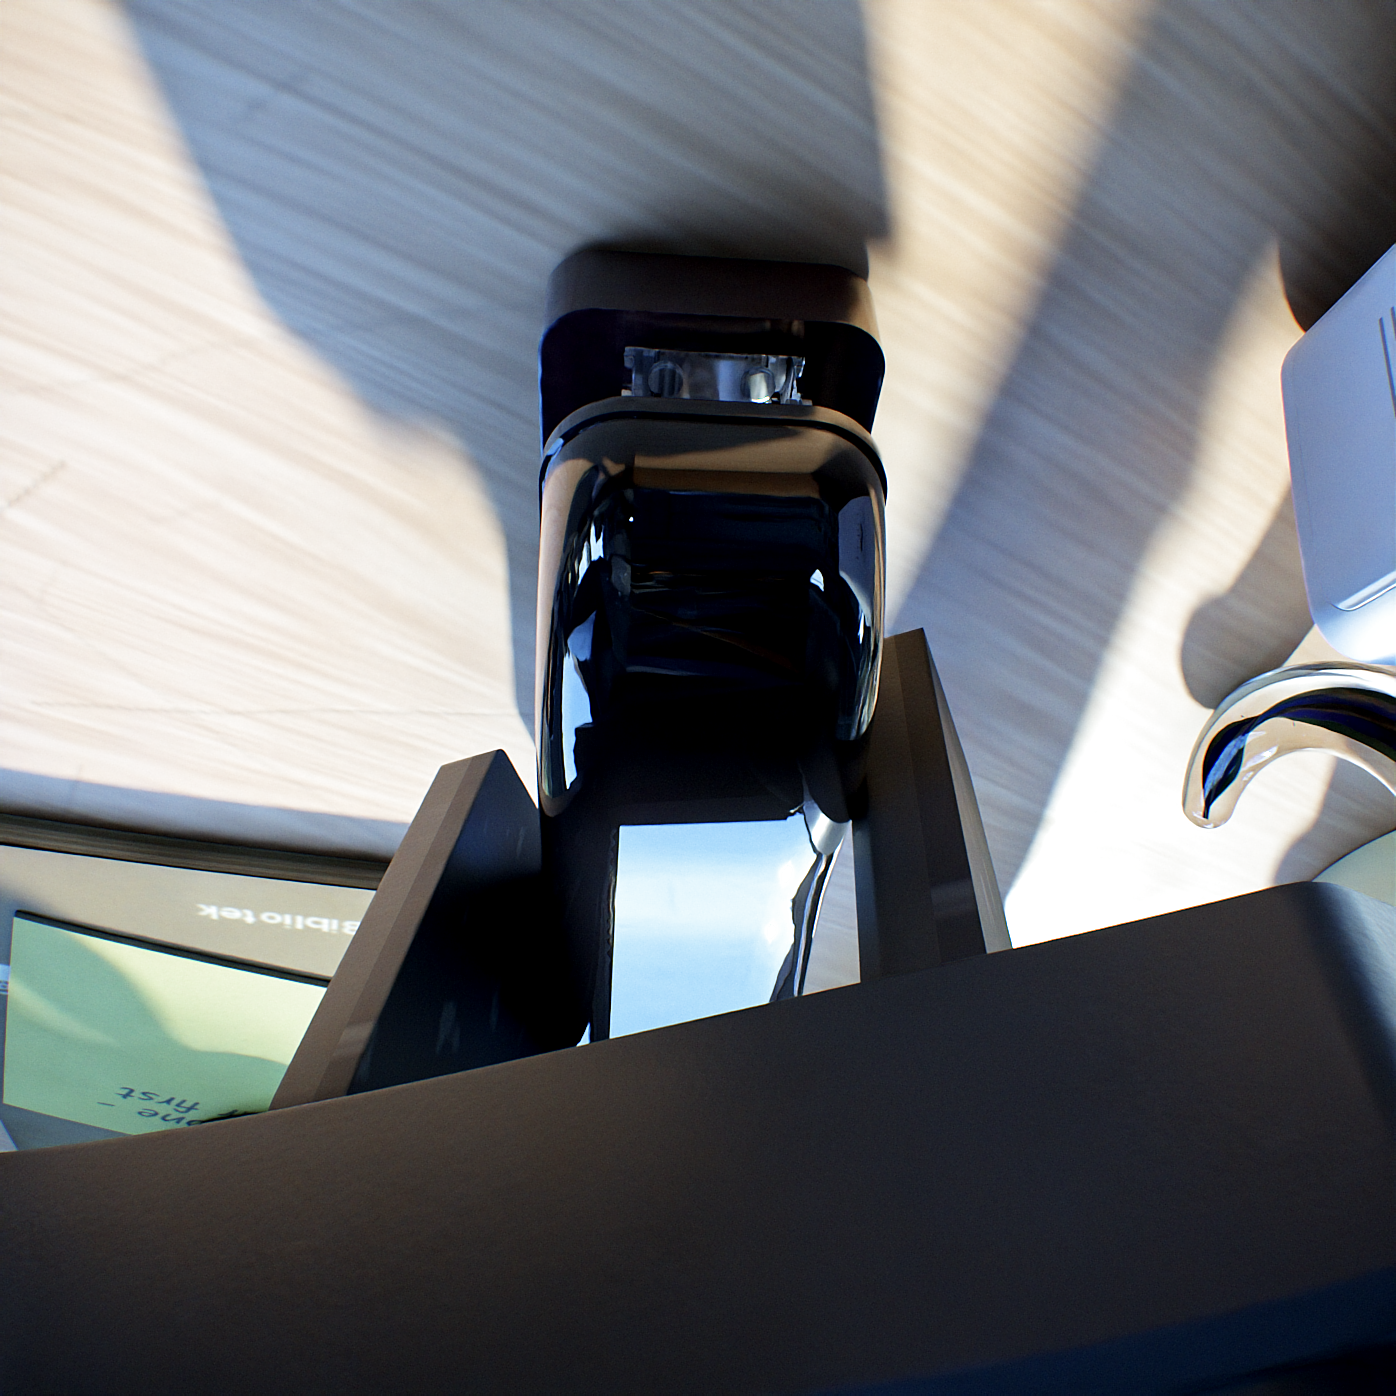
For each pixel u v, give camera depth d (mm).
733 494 90
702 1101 64
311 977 201
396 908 112
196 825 176
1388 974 57
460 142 101
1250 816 179
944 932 83
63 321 113
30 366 116
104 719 157
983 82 98
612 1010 120
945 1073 60
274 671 151
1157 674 154
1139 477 130
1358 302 102
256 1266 65
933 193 106
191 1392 59
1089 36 95
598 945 112
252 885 179
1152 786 173
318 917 186
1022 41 96
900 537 136
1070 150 103
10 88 95
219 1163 72
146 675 151
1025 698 158
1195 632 149
